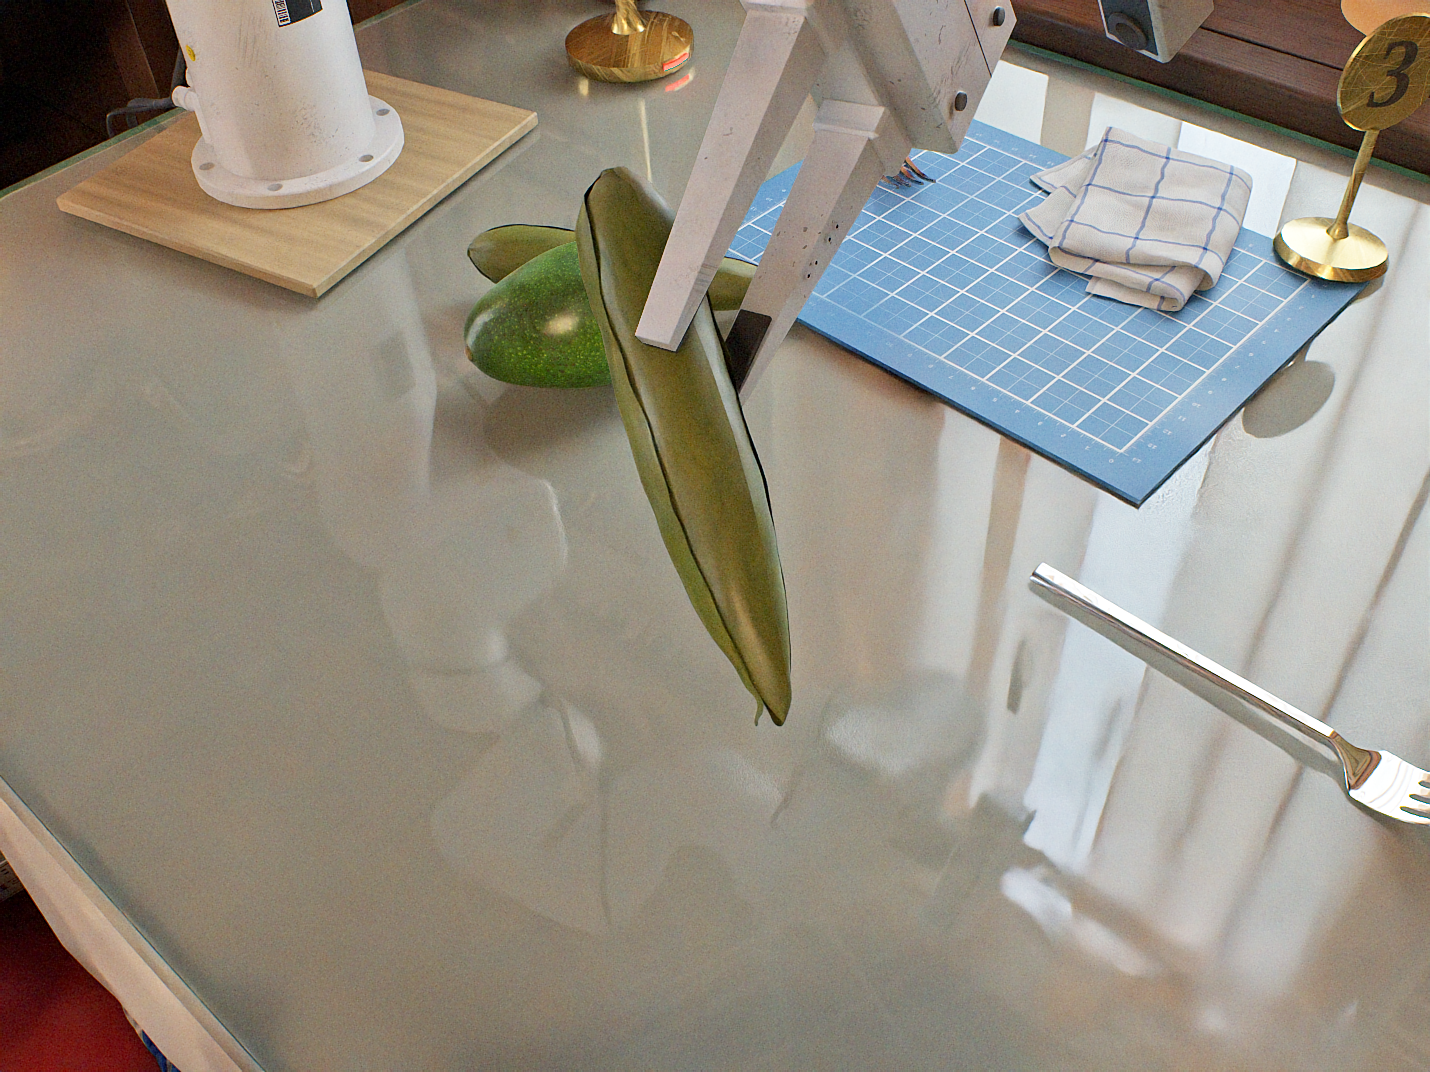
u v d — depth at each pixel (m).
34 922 0.781
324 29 0.737
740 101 0.382
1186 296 0.674
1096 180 0.733
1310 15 0.862
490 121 0.833
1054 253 0.708
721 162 0.381
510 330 0.620
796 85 0.386
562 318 0.612
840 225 0.432
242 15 0.707
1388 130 0.769
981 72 0.448
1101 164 0.738
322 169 0.780
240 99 0.741
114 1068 0.717
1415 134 0.760
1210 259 0.682
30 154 2.383
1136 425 0.620
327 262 0.732
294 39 0.726
